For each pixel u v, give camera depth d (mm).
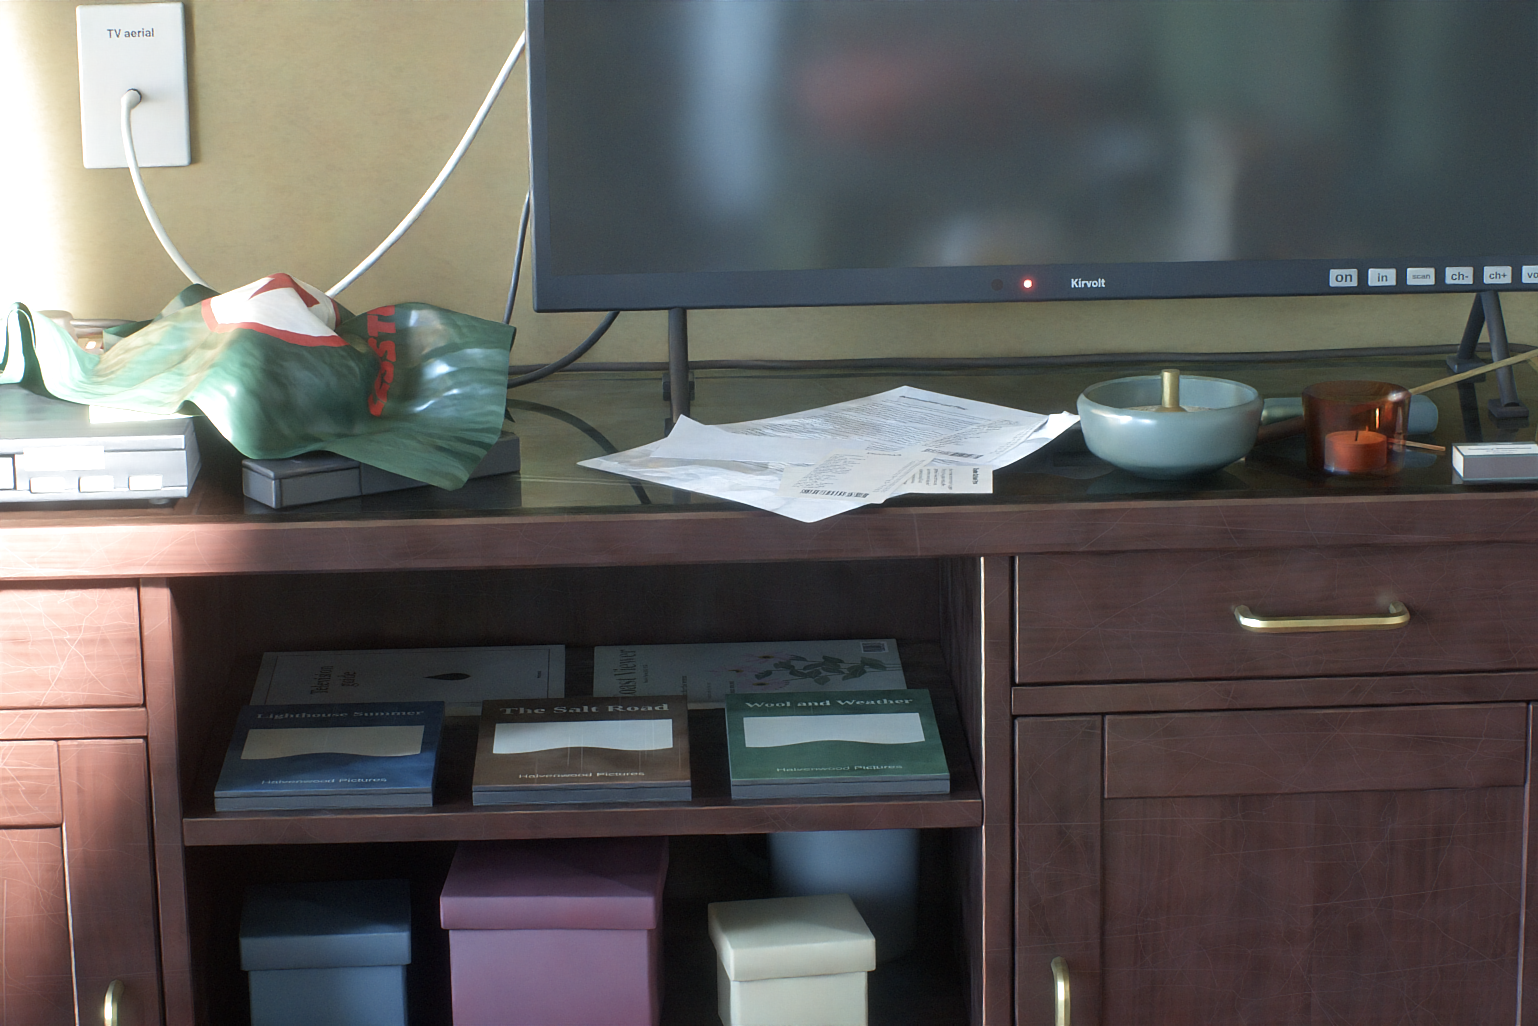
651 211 2727
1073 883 2590
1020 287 2748
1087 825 2581
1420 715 2571
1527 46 2719
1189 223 2740
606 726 2696
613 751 2642
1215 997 2616
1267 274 2751
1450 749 2577
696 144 2718
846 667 2852
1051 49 2710
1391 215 2743
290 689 2818
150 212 2806
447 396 2605
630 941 2644
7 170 2896
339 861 2963
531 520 2505
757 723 2697
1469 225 2746
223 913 2786
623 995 2653
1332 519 2519
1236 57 2715
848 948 2655
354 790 2575
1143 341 2950
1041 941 2598
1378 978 2617
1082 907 2594
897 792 2587
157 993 2589
